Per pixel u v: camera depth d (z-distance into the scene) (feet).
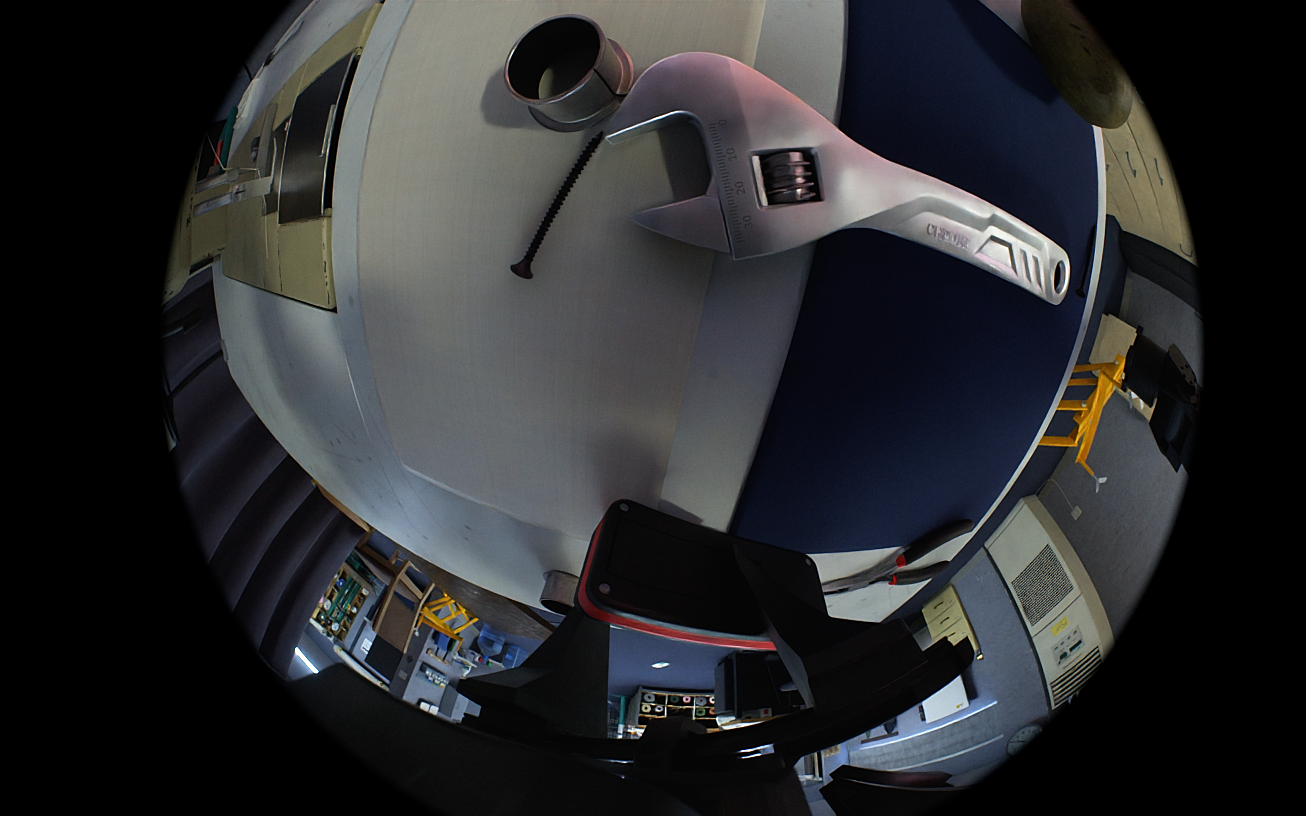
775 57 0.226
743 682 5.623
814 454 0.393
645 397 0.371
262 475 1.678
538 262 0.317
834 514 0.442
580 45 0.217
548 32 0.179
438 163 0.270
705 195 0.261
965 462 0.405
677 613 0.302
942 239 0.256
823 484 0.415
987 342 0.322
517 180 0.283
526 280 0.324
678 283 0.319
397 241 0.305
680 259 0.310
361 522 3.111
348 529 3.903
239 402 1.385
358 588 6.917
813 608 0.247
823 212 0.250
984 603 3.912
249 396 0.572
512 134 0.263
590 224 0.301
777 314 0.330
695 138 0.264
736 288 0.322
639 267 0.315
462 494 0.476
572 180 0.274
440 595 7.019
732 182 0.244
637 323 0.337
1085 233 0.222
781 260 0.308
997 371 0.338
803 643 0.192
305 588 1.841
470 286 0.328
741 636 0.309
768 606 0.273
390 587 3.479
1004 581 3.735
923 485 0.423
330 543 3.207
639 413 0.379
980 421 0.372
